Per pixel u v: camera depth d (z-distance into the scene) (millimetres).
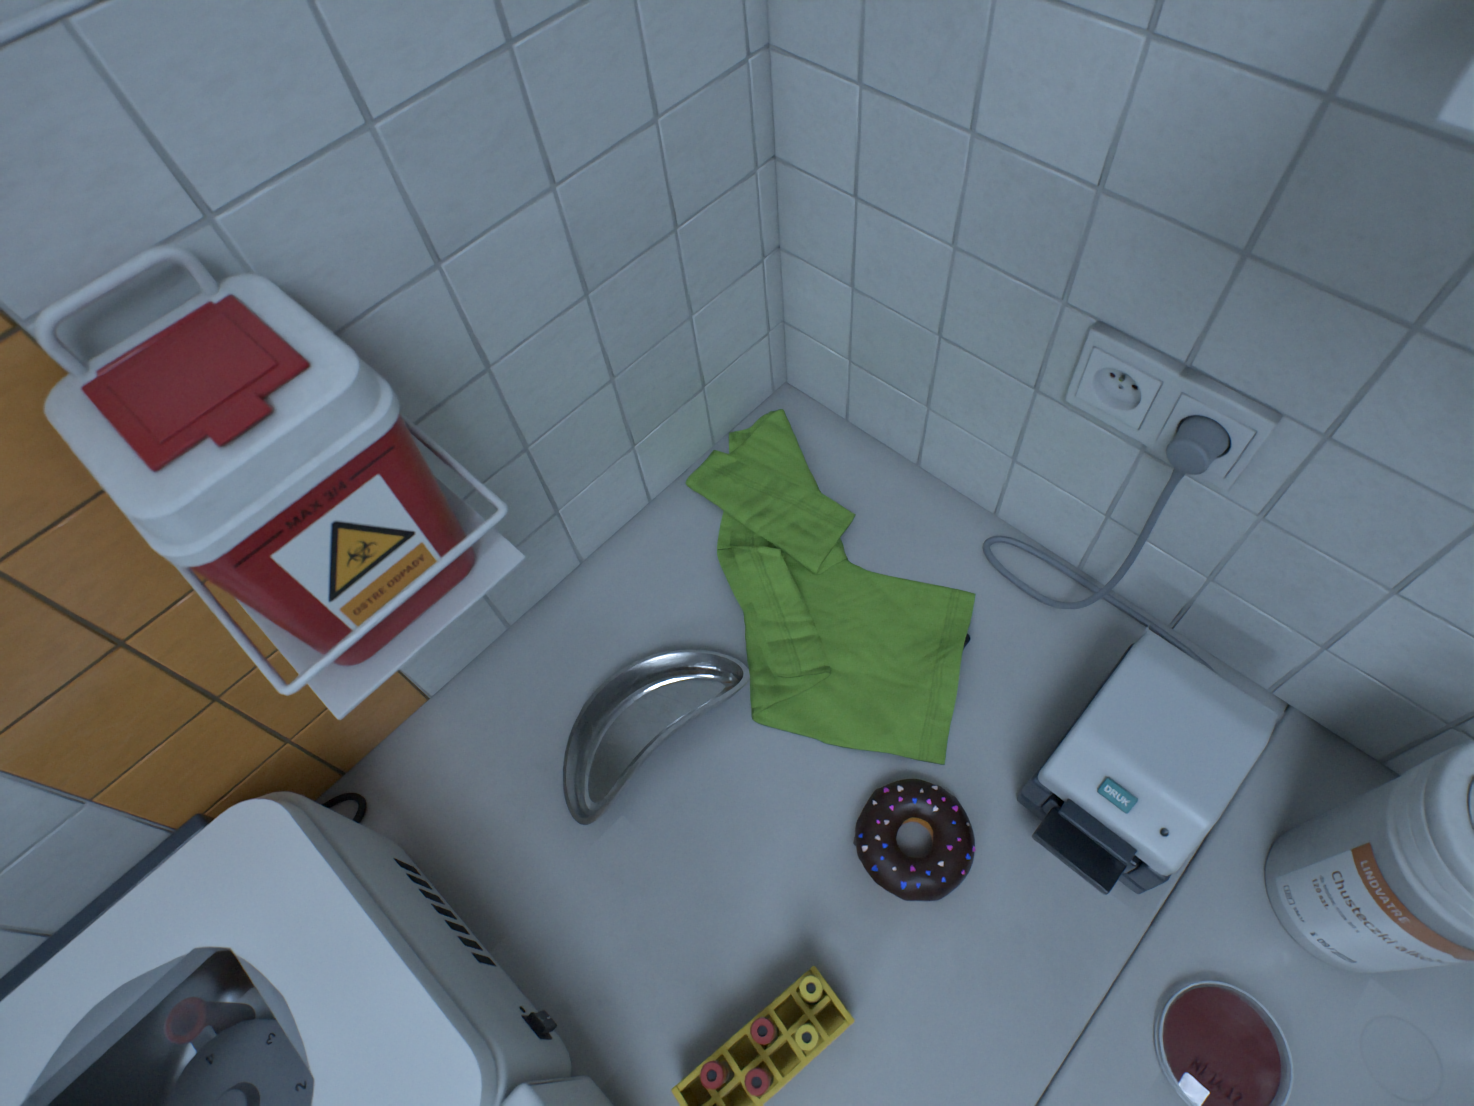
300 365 399
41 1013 515
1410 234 445
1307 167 457
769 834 740
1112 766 636
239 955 524
